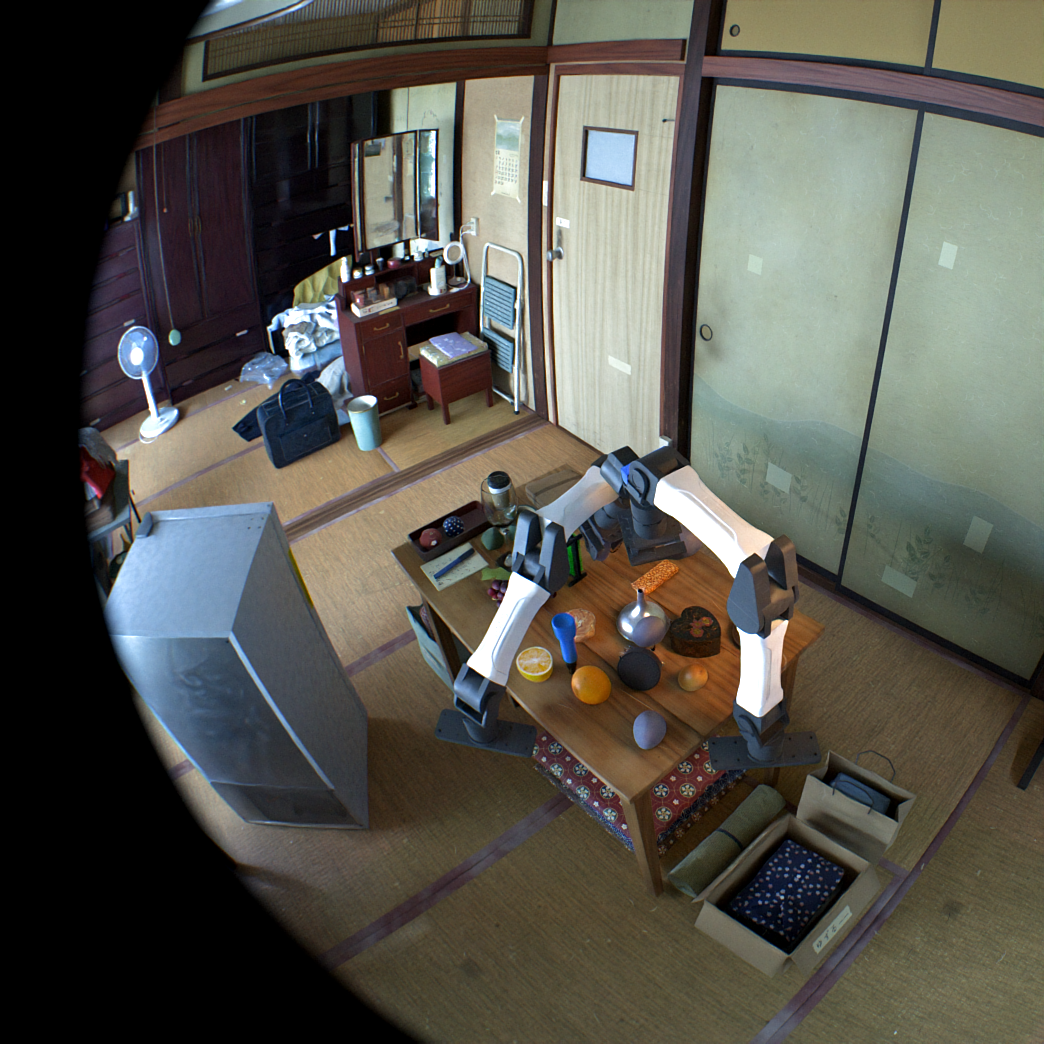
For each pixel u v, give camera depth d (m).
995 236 1.728
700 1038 1.001
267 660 0.990
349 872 1.115
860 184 1.941
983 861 1.549
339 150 3.338
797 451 2.455
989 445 1.958
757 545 0.911
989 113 1.584
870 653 2.266
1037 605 2.040
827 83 1.811
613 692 1.178
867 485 2.276
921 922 1.368
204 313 2.837
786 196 2.105
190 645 0.812
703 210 2.321
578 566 1.413
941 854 1.570
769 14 1.883
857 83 1.759
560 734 1.064
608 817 1.414
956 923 1.365
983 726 2.009
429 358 3.020
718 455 2.711
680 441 2.758
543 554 1.062
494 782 1.552
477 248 3.271
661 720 1.087
